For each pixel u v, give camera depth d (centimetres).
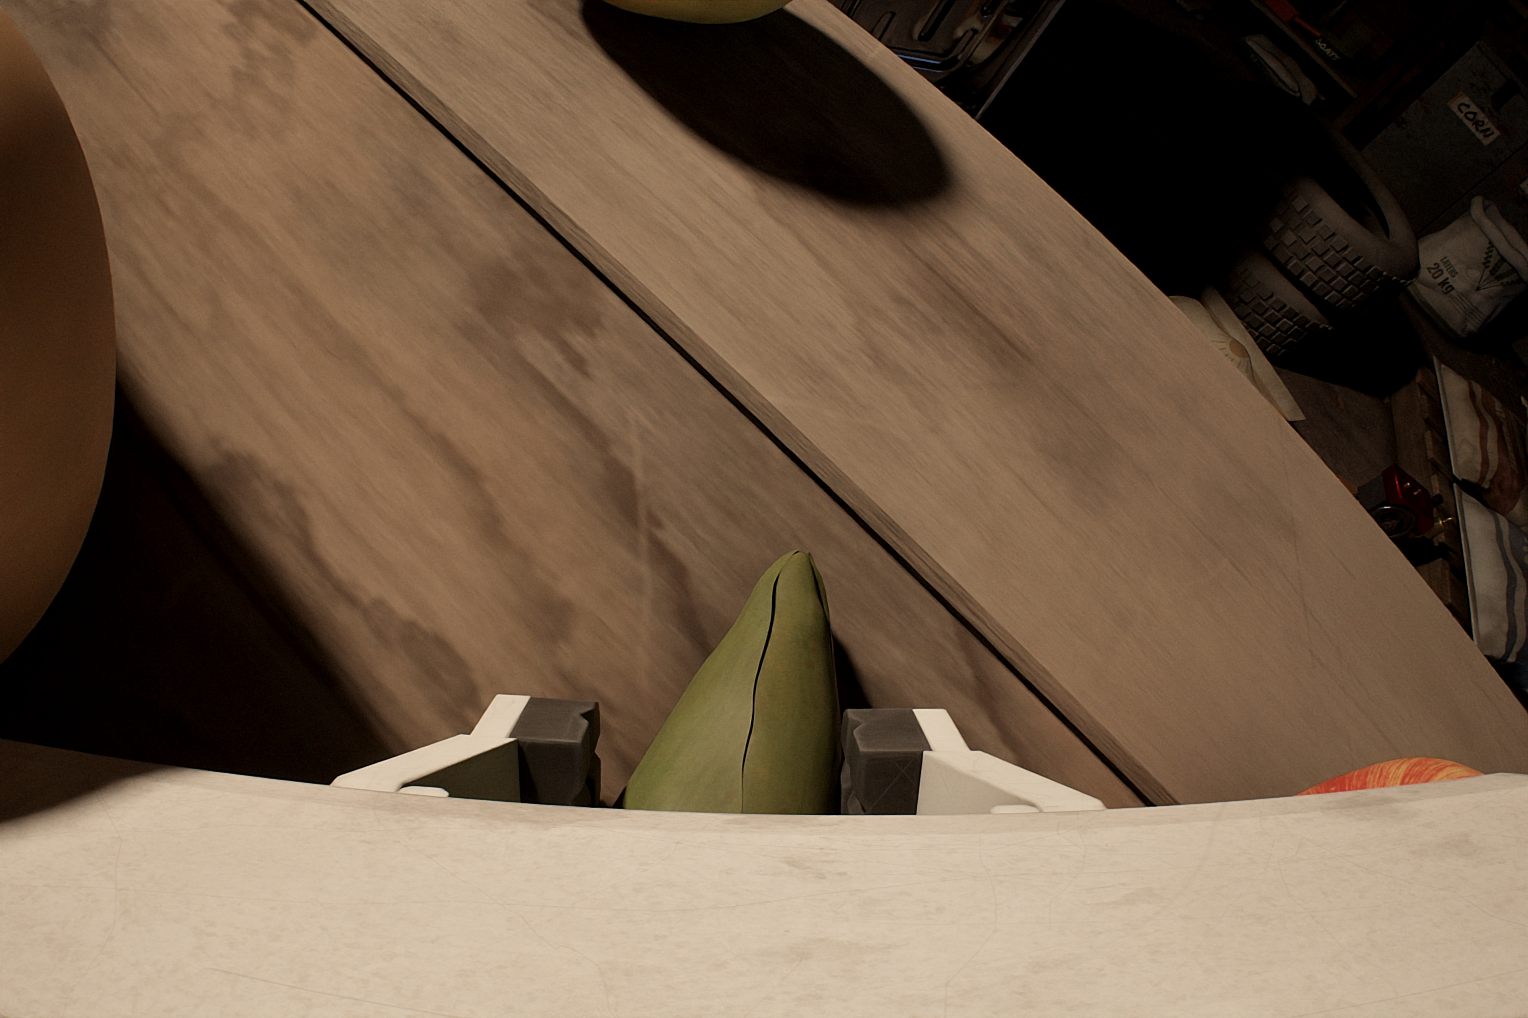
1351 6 291.6
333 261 16.2
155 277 14.5
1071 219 26.9
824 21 27.2
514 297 17.4
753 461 17.7
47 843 5.9
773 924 6.1
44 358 7.3
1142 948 5.7
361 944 5.4
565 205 19.1
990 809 9.3
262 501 13.6
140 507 12.7
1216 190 173.8
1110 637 19.2
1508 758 24.1
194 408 13.8
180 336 14.2
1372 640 23.4
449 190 18.0
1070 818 7.7
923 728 11.8
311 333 15.3
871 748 11.2
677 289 19.1
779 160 22.6
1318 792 15.2
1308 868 6.6
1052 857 7.0
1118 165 198.7
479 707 13.5
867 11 108.2
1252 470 24.6
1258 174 159.1
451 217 17.7
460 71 19.9
